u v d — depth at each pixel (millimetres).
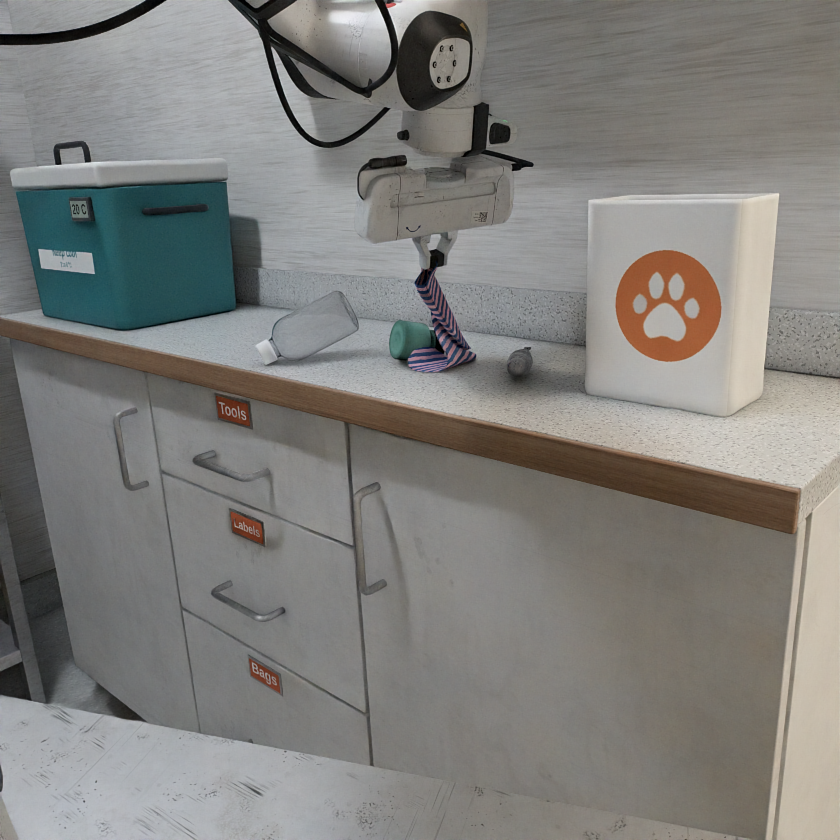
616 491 732
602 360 845
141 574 1465
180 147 1622
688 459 670
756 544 655
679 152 952
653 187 984
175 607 1405
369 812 549
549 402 846
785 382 878
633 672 771
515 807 548
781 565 645
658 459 674
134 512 1419
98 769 601
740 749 714
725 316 744
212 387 1102
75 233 1360
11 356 2096
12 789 586
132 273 1337
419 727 1021
